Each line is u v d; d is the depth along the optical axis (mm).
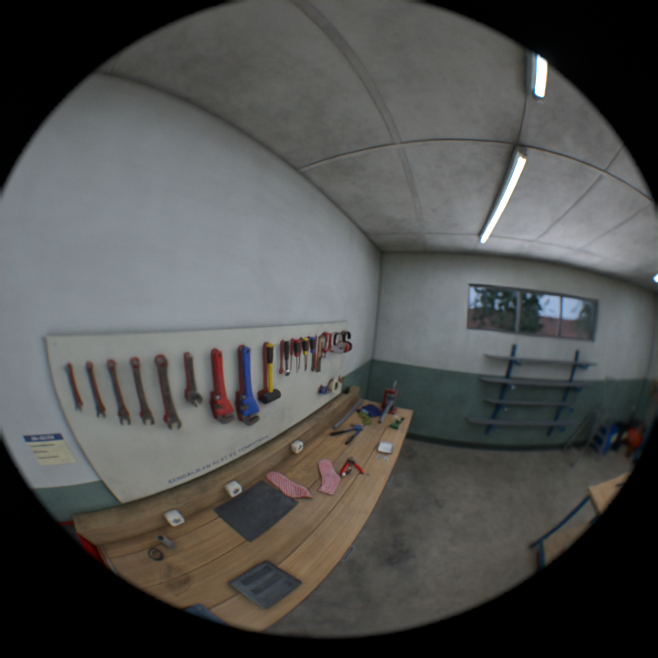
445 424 1957
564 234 683
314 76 267
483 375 1773
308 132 593
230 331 710
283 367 1005
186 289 554
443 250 1989
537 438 1163
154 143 282
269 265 878
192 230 531
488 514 582
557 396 1123
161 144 306
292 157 786
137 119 169
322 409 1419
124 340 363
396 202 1179
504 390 1580
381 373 2456
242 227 712
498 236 1242
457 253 1959
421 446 1976
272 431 946
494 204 826
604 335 700
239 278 744
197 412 573
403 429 1310
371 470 863
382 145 639
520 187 559
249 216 729
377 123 498
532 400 1349
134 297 398
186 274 546
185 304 556
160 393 456
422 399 2154
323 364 1376
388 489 1289
